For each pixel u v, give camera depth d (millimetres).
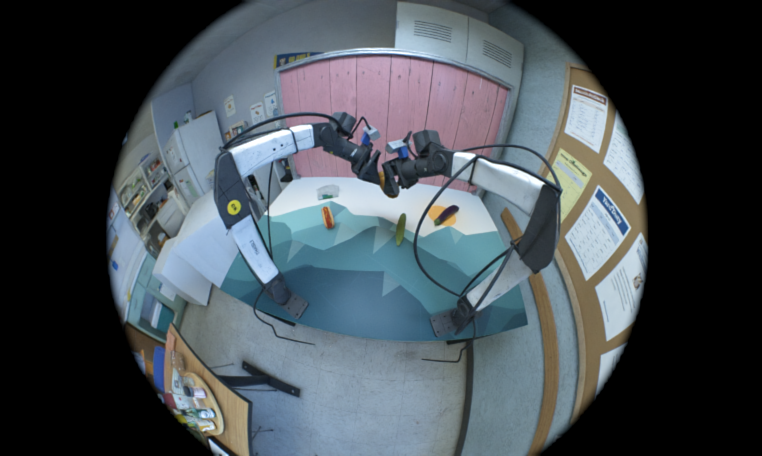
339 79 512
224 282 452
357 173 428
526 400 193
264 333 926
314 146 298
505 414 235
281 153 247
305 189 892
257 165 214
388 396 712
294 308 430
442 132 691
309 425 472
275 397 578
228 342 767
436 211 785
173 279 509
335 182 942
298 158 885
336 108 643
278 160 1190
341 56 404
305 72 457
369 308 461
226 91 677
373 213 752
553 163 347
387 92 565
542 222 131
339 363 870
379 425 539
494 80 363
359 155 402
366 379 801
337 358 894
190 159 729
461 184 917
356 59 422
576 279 235
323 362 861
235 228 217
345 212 751
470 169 241
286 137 236
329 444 367
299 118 676
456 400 632
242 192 197
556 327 272
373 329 417
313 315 432
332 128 310
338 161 900
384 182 474
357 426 525
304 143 275
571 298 236
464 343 954
